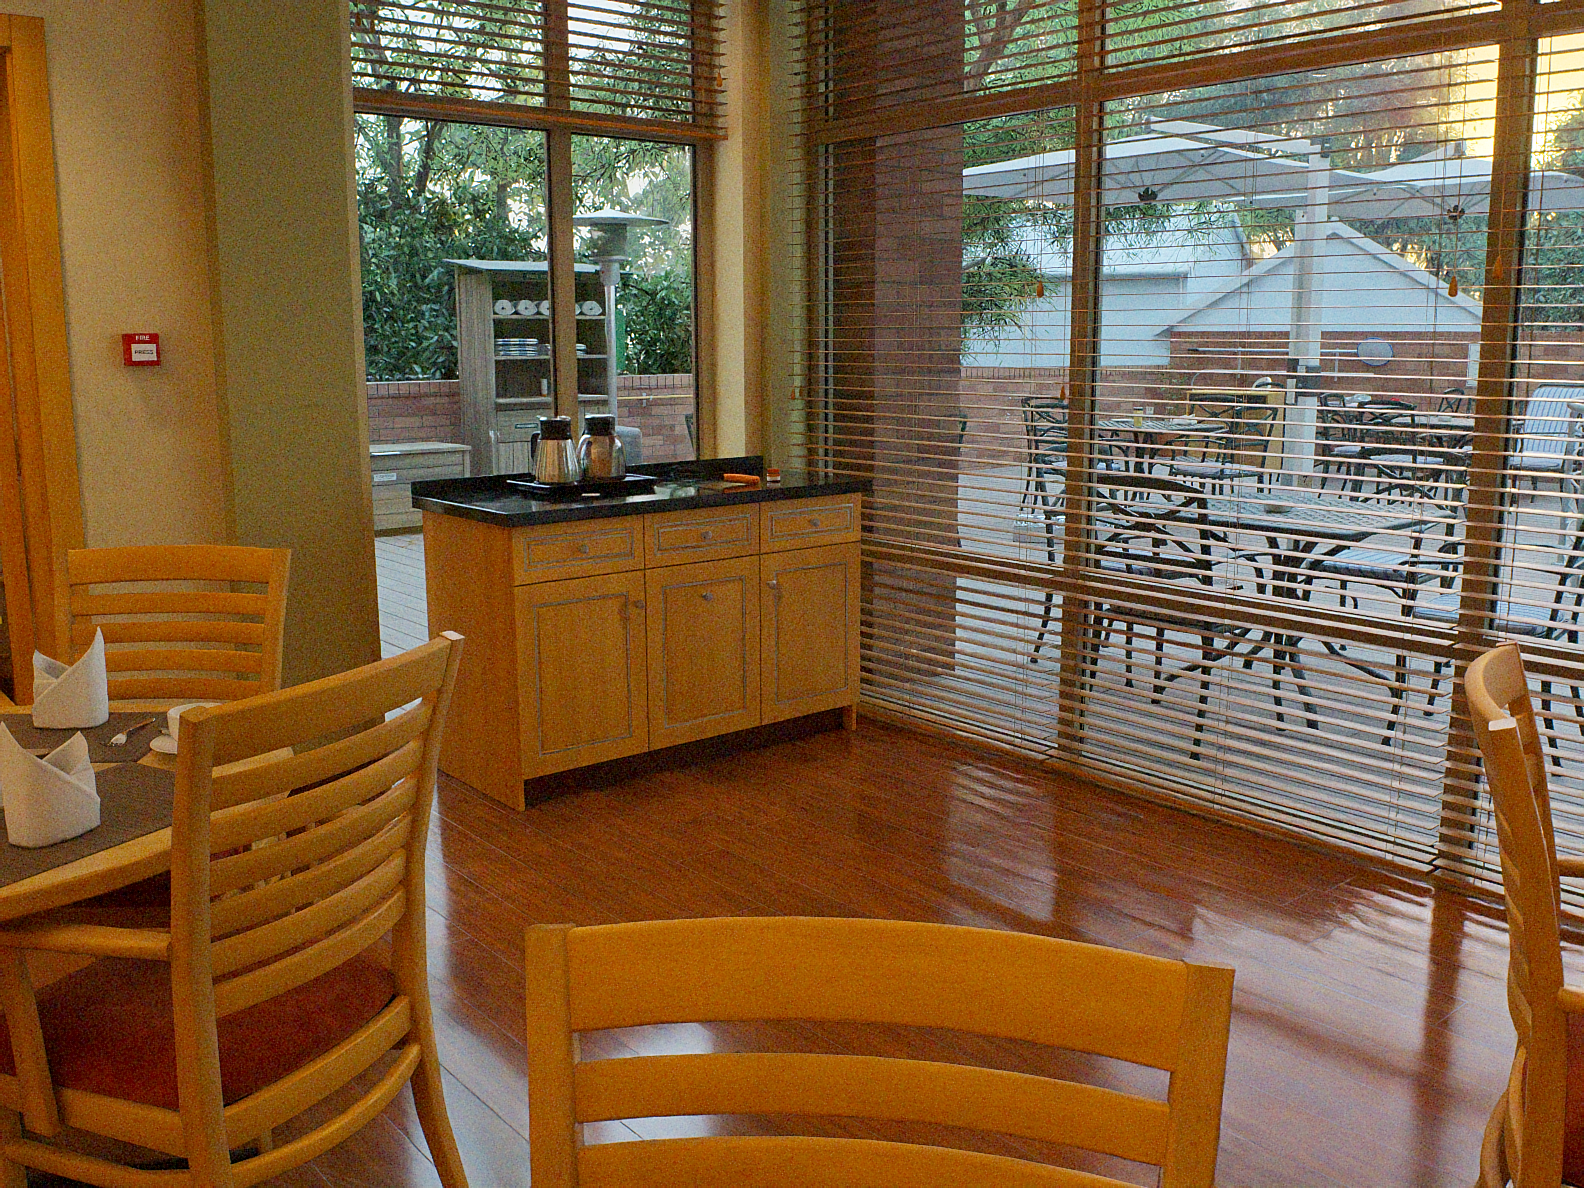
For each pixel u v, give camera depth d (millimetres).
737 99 4894
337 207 3898
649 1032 2724
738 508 4350
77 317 3585
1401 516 3376
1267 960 3022
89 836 1778
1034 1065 2592
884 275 4649
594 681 4088
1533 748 1822
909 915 3281
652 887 3453
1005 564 4540
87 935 1616
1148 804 4054
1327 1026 2724
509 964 3022
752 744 4614
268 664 2679
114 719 2336
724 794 4162
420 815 1952
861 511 4878
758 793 4170
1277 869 3545
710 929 959
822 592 4631
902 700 4826
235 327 3760
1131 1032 900
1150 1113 891
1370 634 3585
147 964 1940
